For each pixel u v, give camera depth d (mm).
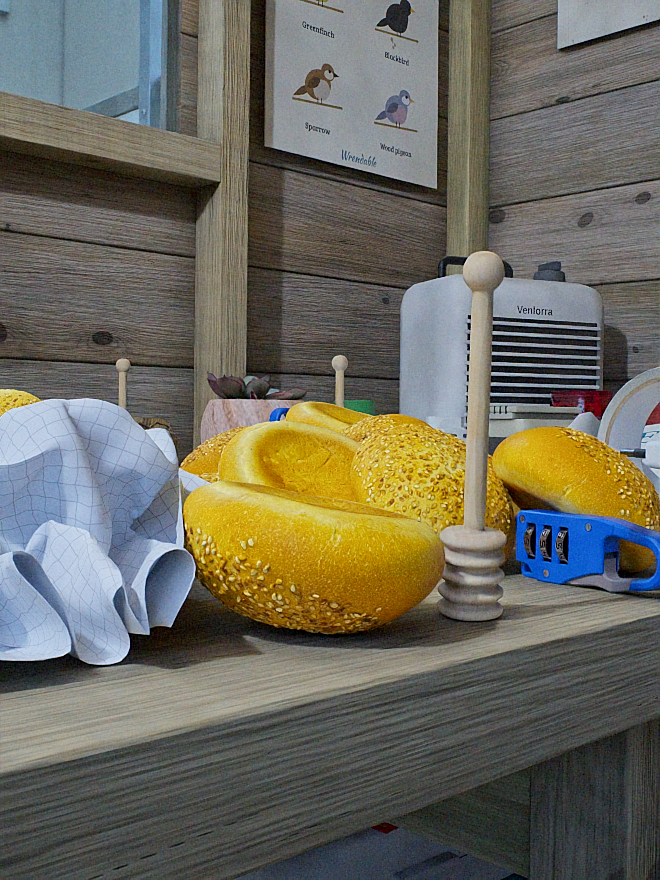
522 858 489
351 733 235
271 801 219
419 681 251
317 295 1241
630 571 411
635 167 1246
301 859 736
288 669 248
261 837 217
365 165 1272
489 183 1406
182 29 1097
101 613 249
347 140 1250
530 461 394
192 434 1117
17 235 972
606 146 1275
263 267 1184
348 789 235
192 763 204
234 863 212
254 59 1165
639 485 389
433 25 1357
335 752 232
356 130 1260
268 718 218
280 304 1200
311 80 1207
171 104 1099
